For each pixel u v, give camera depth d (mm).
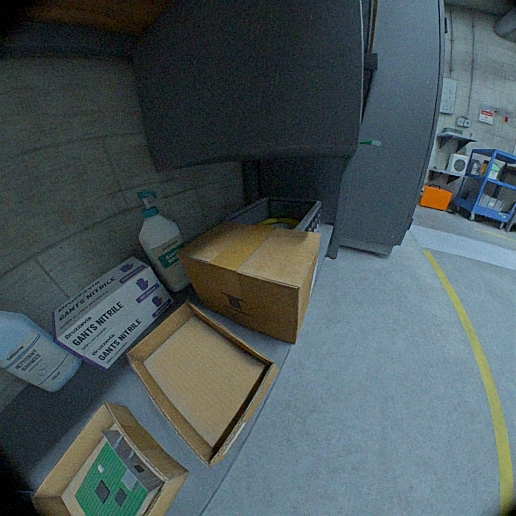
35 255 144
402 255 722
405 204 532
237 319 272
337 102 117
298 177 696
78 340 142
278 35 91
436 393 216
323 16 65
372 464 143
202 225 578
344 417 233
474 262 595
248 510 96
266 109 149
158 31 106
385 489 96
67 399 110
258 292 191
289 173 704
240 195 750
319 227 647
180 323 269
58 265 189
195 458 103
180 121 204
